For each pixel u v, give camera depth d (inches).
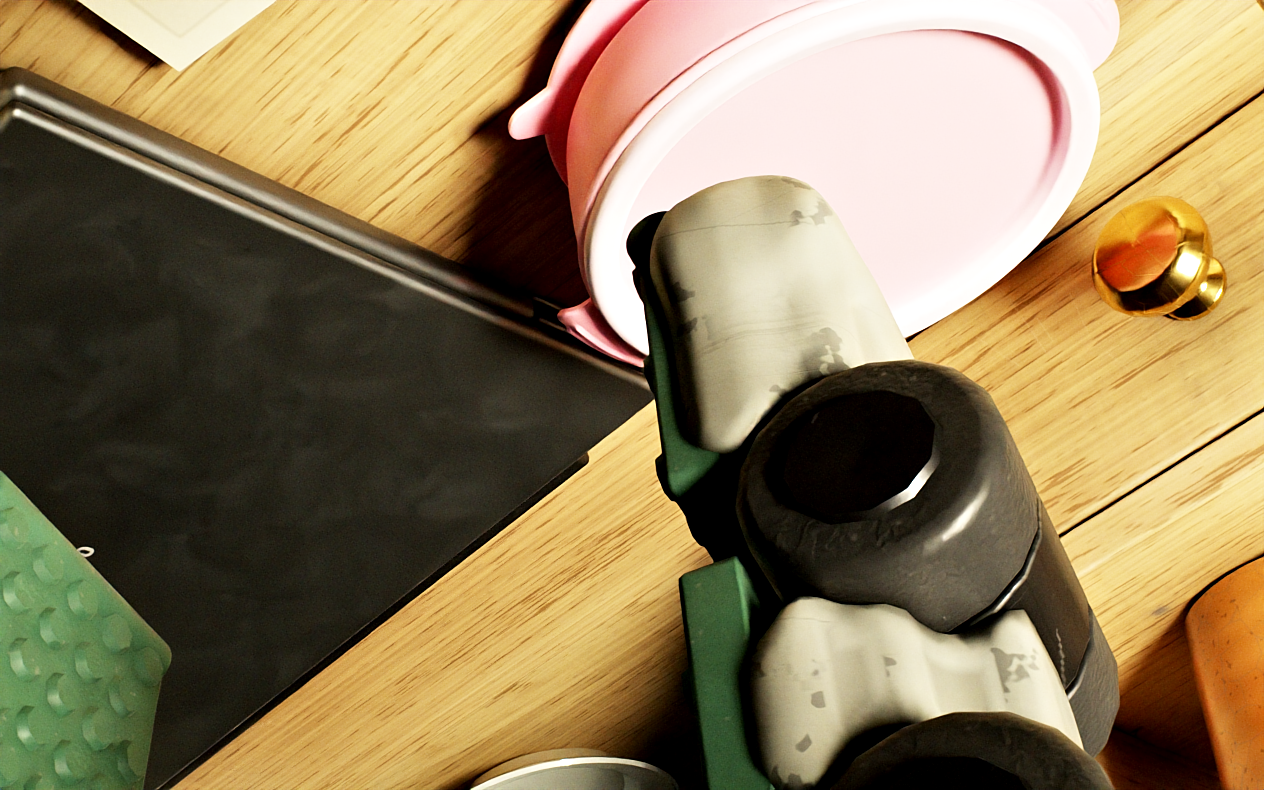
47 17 18.71
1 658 5.40
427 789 31.82
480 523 25.04
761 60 17.77
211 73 19.64
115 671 5.88
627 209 18.83
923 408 4.27
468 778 31.83
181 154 19.83
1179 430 22.23
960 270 21.52
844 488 4.21
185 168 19.87
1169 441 22.27
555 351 22.75
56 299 20.41
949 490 4.12
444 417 23.25
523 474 24.44
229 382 21.97
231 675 26.52
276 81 19.89
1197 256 21.57
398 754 30.76
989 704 4.05
